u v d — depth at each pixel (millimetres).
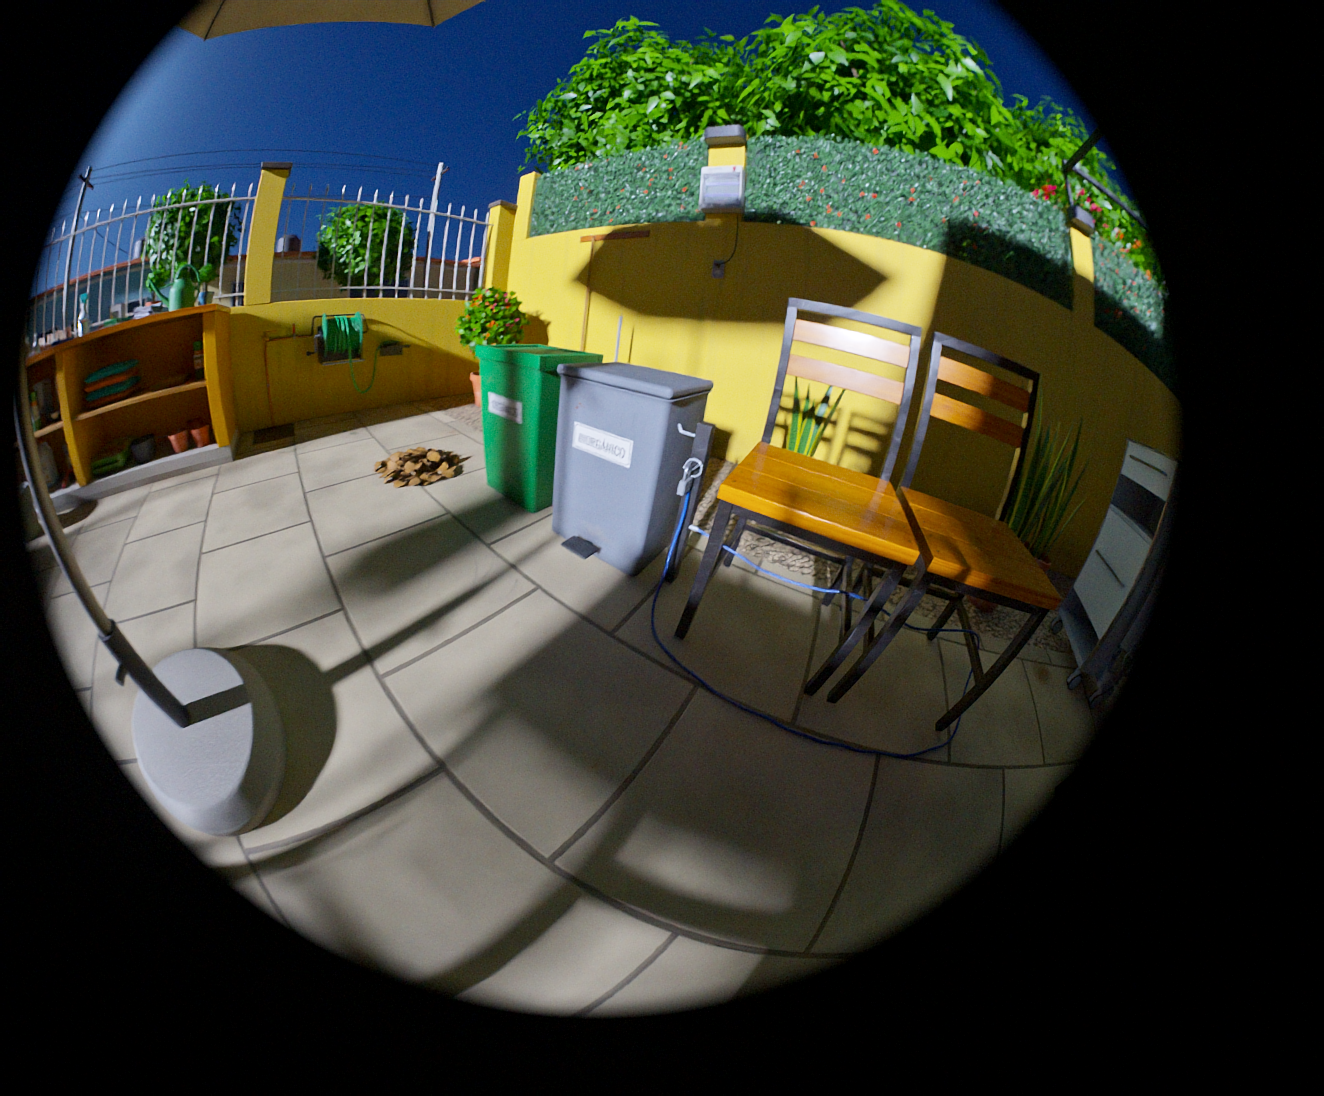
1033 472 465
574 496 1028
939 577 345
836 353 1470
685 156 1724
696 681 600
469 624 697
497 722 466
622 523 928
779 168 1395
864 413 1425
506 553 988
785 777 336
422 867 139
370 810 206
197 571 455
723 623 775
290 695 340
